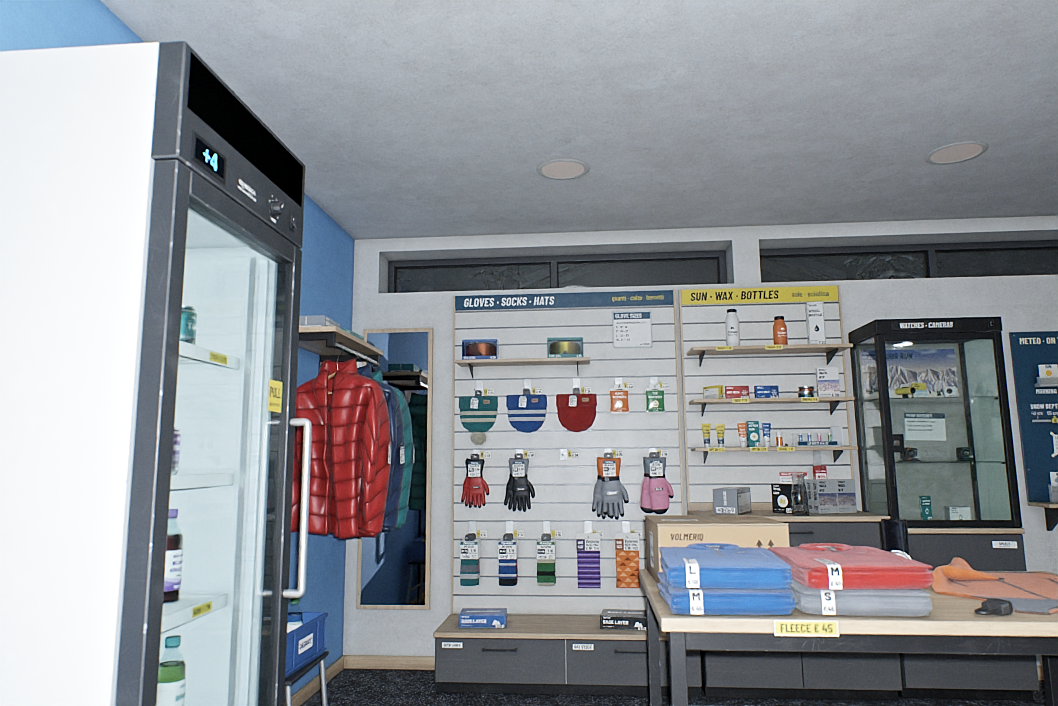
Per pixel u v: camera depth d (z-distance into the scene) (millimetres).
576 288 4264
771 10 2195
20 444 1295
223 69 2500
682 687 1652
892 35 2330
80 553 1256
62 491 1275
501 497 4103
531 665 3546
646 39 2342
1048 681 2213
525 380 4188
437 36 2316
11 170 1379
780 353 4069
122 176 1356
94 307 1322
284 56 2423
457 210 3925
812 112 2844
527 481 4032
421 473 4159
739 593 1673
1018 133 3043
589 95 2698
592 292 4227
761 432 4032
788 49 2405
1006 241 4285
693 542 2077
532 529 4061
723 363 4106
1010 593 1889
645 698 3498
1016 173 3473
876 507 3910
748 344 4110
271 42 2342
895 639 1633
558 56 2436
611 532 4022
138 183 1351
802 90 2674
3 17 1765
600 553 4010
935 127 2982
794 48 2399
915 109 2826
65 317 1324
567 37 2327
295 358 1880
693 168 3383
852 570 1662
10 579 1260
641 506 3917
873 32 2313
